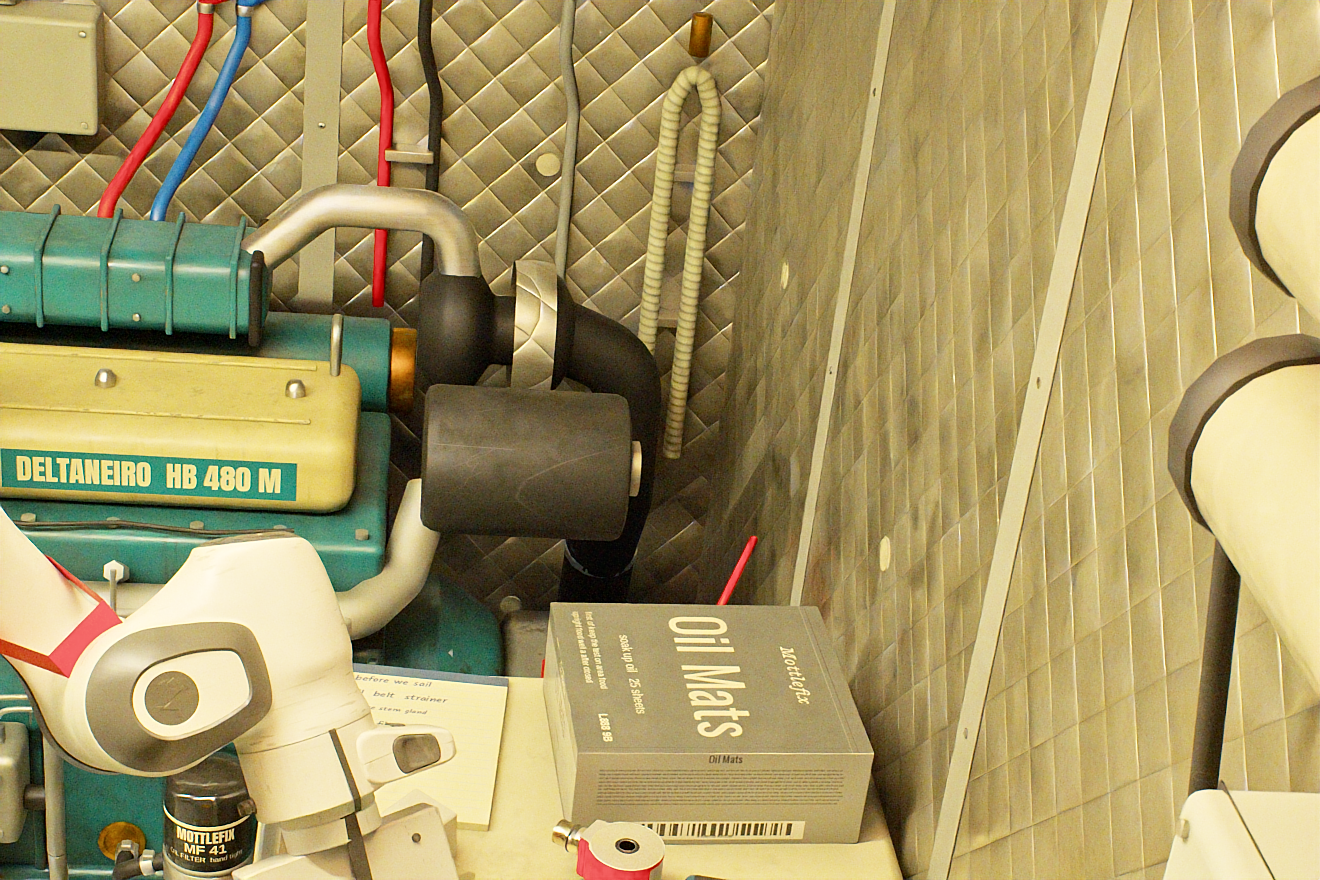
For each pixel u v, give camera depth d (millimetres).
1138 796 1217
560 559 2920
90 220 2367
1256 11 1106
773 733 1683
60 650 1283
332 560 2186
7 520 1335
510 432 2204
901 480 1816
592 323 2422
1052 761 1374
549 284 2377
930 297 1750
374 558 2190
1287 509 794
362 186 2335
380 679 1835
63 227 2341
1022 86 1519
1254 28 1107
